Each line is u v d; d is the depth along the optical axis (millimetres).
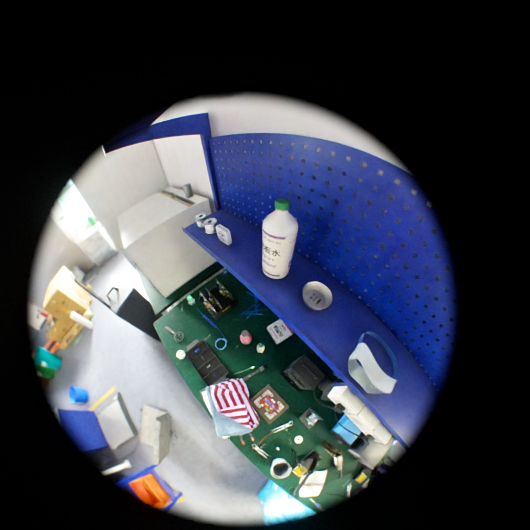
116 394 1412
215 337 926
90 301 2246
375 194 194
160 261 863
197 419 1347
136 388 1514
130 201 1008
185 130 312
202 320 986
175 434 1259
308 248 473
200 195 863
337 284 446
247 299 1029
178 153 651
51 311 1380
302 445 593
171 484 935
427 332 229
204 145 410
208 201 787
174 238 823
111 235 1090
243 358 855
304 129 209
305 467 512
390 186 155
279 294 446
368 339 354
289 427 653
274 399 716
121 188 857
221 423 660
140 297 1252
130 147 627
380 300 343
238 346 890
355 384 306
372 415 275
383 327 362
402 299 274
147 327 1471
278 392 750
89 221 2087
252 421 653
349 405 305
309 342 370
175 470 1040
